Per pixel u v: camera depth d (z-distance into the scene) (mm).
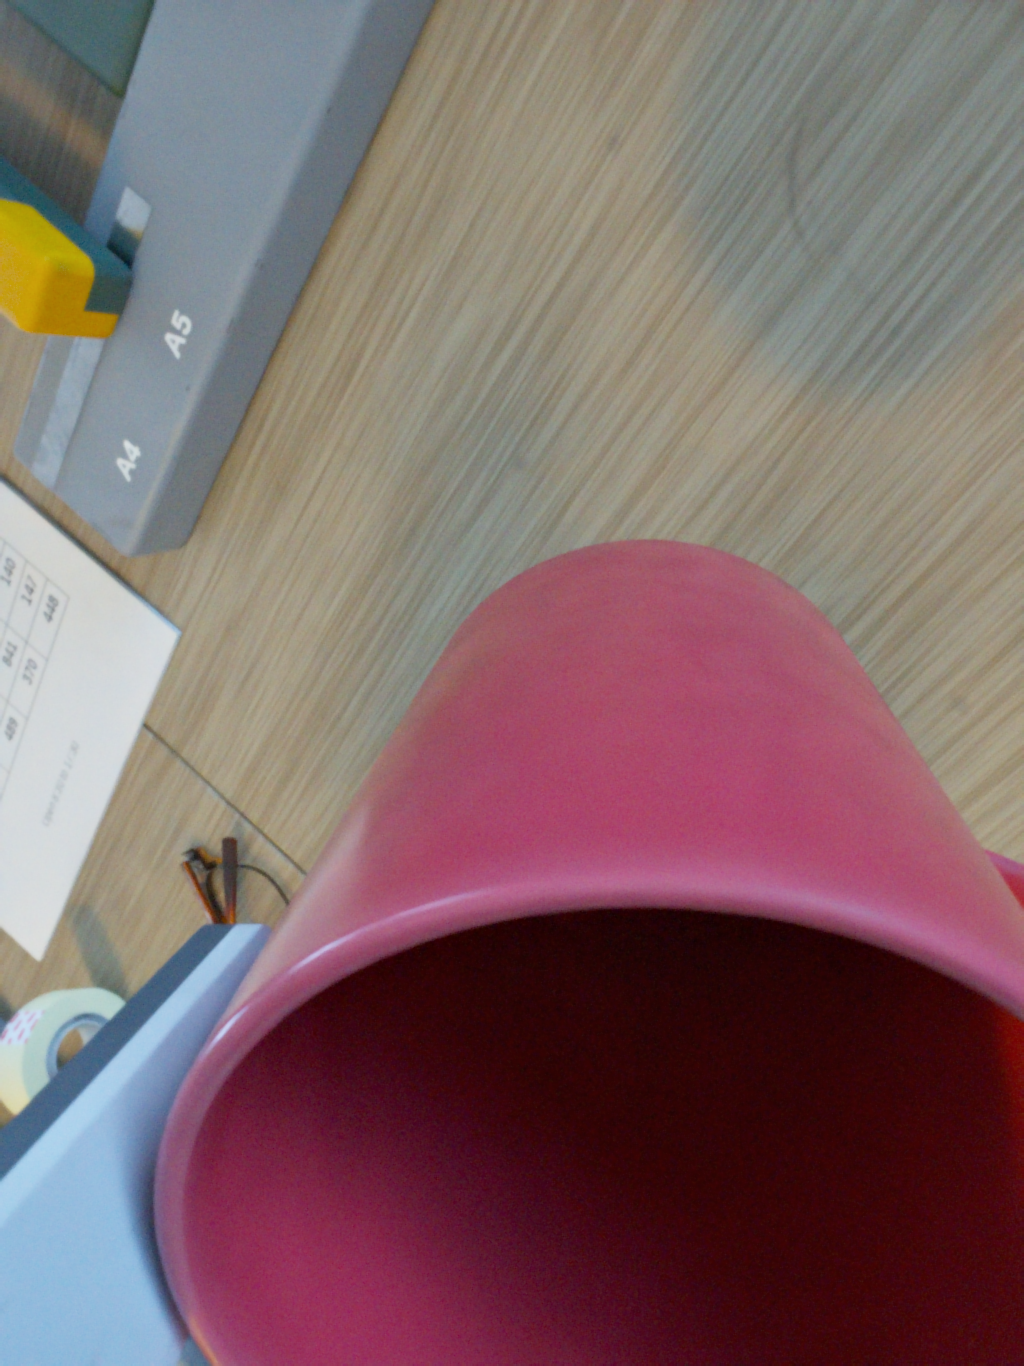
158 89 230
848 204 210
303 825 333
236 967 89
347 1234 96
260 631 312
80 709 353
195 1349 464
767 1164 120
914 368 215
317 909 66
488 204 239
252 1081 82
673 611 105
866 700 101
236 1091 77
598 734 74
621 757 69
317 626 302
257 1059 82
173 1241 70
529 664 95
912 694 239
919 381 216
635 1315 106
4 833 396
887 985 125
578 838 59
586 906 55
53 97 276
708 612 106
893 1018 121
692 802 63
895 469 224
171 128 232
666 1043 146
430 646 289
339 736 314
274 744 326
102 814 370
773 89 208
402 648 293
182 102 229
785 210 215
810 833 61
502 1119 125
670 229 225
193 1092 63
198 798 349
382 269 255
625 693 82
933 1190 99
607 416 245
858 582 235
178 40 224
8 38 275
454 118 235
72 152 279
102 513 282
